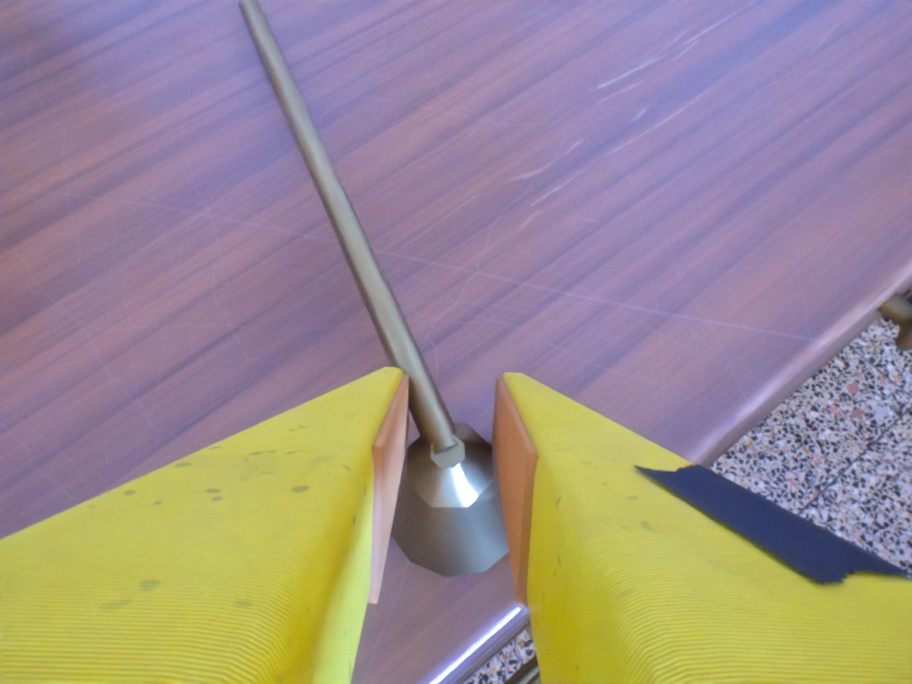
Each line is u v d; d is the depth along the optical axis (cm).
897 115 18.2
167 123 19.1
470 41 20.3
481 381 14.9
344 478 5.8
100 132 19.0
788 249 16.3
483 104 19.0
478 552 12.5
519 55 19.9
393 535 13.3
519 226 16.9
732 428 14.4
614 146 18.1
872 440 100.8
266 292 16.2
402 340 12.1
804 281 15.8
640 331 15.4
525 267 16.3
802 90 18.8
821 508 96.4
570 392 14.7
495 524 12.3
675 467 6.5
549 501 6.2
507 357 15.2
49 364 15.5
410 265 16.5
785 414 103.2
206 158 18.4
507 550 13.1
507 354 15.2
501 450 10.1
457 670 12.5
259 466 5.9
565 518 5.5
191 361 15.4
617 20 20.5
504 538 12.8
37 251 17.1
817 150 17.7
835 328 15.3
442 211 17.2
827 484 97.9
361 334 15.6
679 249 16.4
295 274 16.5
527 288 16.0
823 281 15.8
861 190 17.1
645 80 19.2
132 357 15.5
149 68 20.2
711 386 14.7
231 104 19.3
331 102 19.2
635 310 15.6
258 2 21.5
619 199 17.2
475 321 15.7
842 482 98.0
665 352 15.1
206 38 20.7
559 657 5.3
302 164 18.2
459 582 12.9
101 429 14.7
